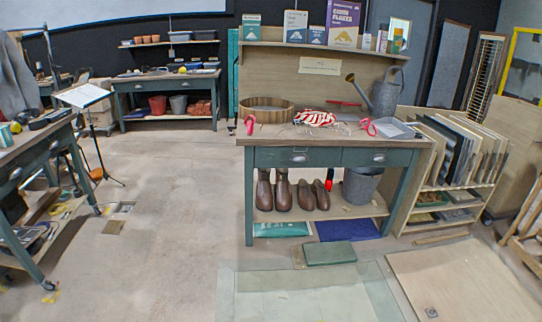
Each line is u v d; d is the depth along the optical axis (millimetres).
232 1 3017
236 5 3081
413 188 1477
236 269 1419
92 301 1102
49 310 990
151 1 2904
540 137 1303
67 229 1557
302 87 1627
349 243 1572
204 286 1295
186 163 2552
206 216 1838
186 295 1231
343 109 1686
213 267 1422
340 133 1286
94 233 1563
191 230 1694
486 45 3265
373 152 1310
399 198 1498
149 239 1579
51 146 1201
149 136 3171
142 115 3201
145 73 2920
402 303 1184
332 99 1681
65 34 2953
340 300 1233
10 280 1051
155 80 2933
